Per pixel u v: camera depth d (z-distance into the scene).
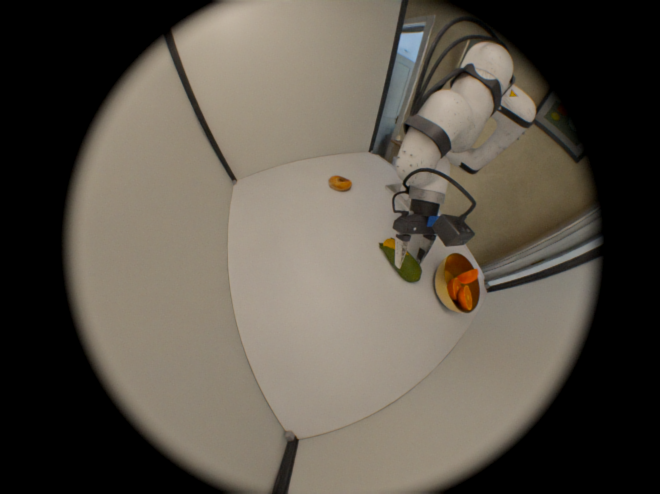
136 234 0.057
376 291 0.286
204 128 0.215
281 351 0.210
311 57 0.164
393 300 0.276
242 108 0.243
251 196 0.422
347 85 0.292
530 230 0.246
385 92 0.327
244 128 0.311
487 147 0.123
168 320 0.076
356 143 0.586
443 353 0.200
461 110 0.061
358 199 0.430
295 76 0.216
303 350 0.216
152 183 0.080
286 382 0.174
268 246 0.327
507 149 0.229
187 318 0.110
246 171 0.473
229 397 0.086
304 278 0.294
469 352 0.150
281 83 0.223
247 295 0.261
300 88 0.263
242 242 0.328
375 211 0.408
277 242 0.335
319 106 0.353
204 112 0.177
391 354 0.214
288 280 0.289
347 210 0.401
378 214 0.402
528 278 0.122
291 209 0.393
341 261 0.319
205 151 0.245
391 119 1.403
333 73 0.236
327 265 0.312
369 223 0.381
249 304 0.252
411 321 0.250
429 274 0.310
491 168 0.379
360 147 0.619
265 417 0.104
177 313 0.096
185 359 0.069
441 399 0.094
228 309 0.223
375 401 0.155
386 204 0.430
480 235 0.618
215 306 0.187
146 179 0.067
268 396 0.150
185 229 0.163
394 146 1.033
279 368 0.190
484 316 0.204
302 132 0.437
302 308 0.261
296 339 0.226
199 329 0.122
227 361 0.137
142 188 0.062
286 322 0.243
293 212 0.387
